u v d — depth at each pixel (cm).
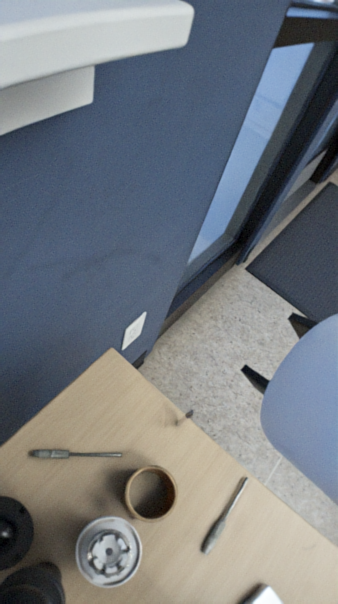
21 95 18.0
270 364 130.7
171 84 30.1
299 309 148.3
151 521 28.3
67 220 32.2
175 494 29.9
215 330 133.6
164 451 35.3
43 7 11.4
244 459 109.1
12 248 28.5
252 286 150.5
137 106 28.7
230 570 30.4
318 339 12.8
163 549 30.3
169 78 29.3
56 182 27.5
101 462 33.4
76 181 29.4
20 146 22.1
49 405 35.3
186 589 28.8
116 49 14.0
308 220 185.2
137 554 24.8
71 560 28.2
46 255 33.2
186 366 122.5
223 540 31.8
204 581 29.5
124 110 27.8
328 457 10.4
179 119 35.4
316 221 186.3
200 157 46.1
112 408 36.6
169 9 14.6
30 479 31.1
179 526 31.7
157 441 35.7
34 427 33.8
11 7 11.0
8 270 30.0
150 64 26.2
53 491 31.0
